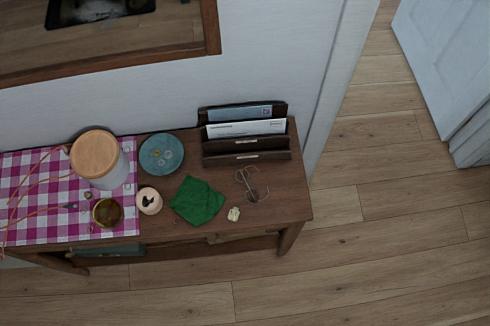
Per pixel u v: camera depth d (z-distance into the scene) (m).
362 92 2.215
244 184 1.157
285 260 1.875
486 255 1.850
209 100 1.126
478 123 1.756
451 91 1.916
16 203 1.141
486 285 1.793
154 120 1.191
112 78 0.961
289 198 1.140
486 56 1.574
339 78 1.062
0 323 1.753
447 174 2.022
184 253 1.681
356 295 1.803
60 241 1.096
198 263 1.875
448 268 1.835
